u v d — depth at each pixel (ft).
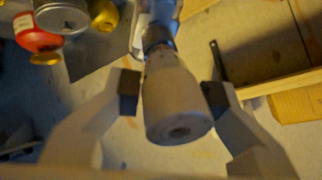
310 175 1.492
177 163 2.163
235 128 0.230
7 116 4.924
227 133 0.246
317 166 1.464
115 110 0.226
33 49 2.179
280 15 1.529
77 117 0.176
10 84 4.671
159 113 0.181
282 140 1.580
